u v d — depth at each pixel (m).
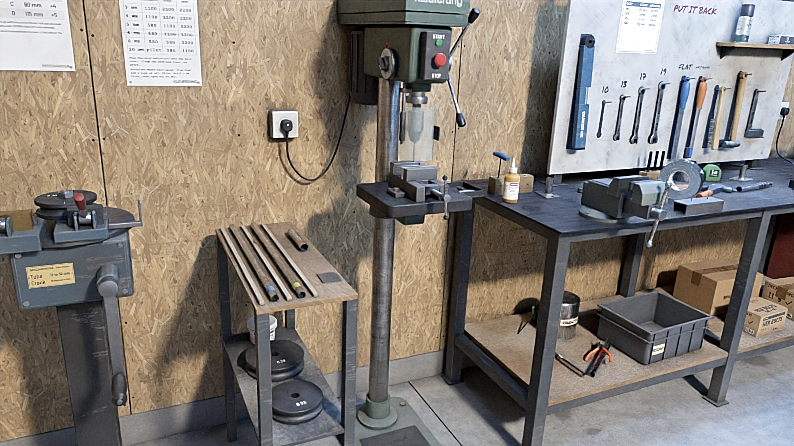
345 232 2.155
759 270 3.215
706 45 2.367
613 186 1.772
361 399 2.363
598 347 2.283
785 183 2.477
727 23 2.380
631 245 2.758
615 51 2.179
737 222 3.128
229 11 1.767
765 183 2.359
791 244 3.168
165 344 1.992
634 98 2.289
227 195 1.930
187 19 1.721
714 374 2.418
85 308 1.423
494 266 2.505
